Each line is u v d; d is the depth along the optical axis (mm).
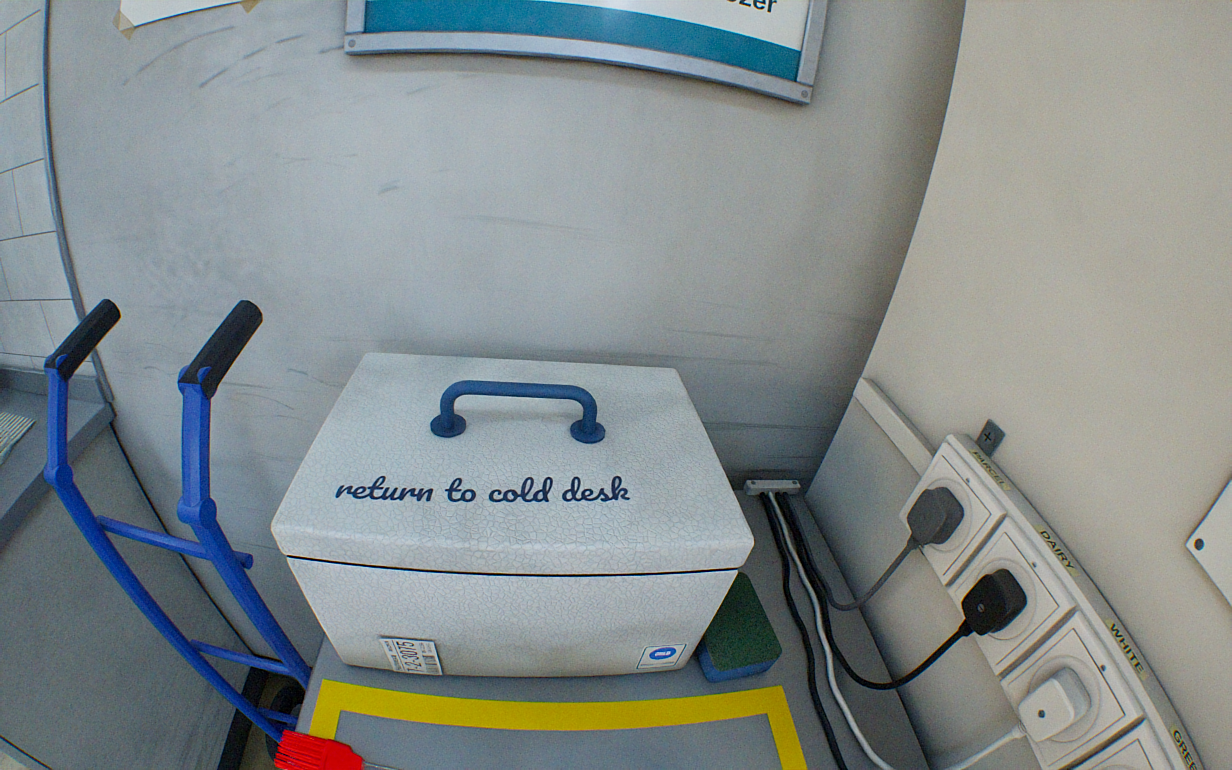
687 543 264
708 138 405
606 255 460
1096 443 209
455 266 454
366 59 340
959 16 326
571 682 343
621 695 337
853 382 564
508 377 393
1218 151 97
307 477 262
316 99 352
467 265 455
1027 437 271
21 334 406
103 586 453
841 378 560
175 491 593
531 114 384
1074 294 230
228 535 649
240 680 801
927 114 388
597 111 387
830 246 467
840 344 533
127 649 474
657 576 277
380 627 284
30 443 372
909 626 365
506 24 333
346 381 512
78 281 395
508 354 510
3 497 289
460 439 317
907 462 410
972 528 281
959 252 349
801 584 451
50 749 239
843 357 543
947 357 366
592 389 393
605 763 286
